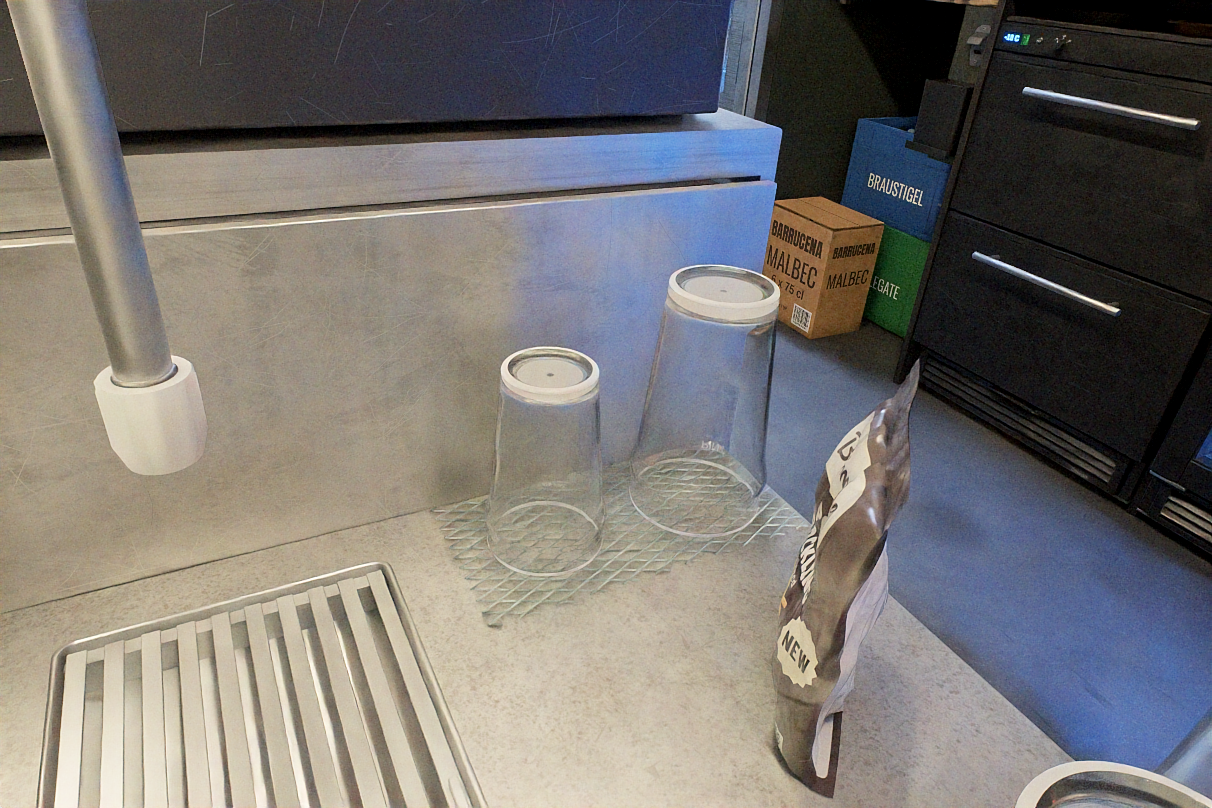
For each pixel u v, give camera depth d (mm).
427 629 411
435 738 328
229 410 408
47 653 382
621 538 484
